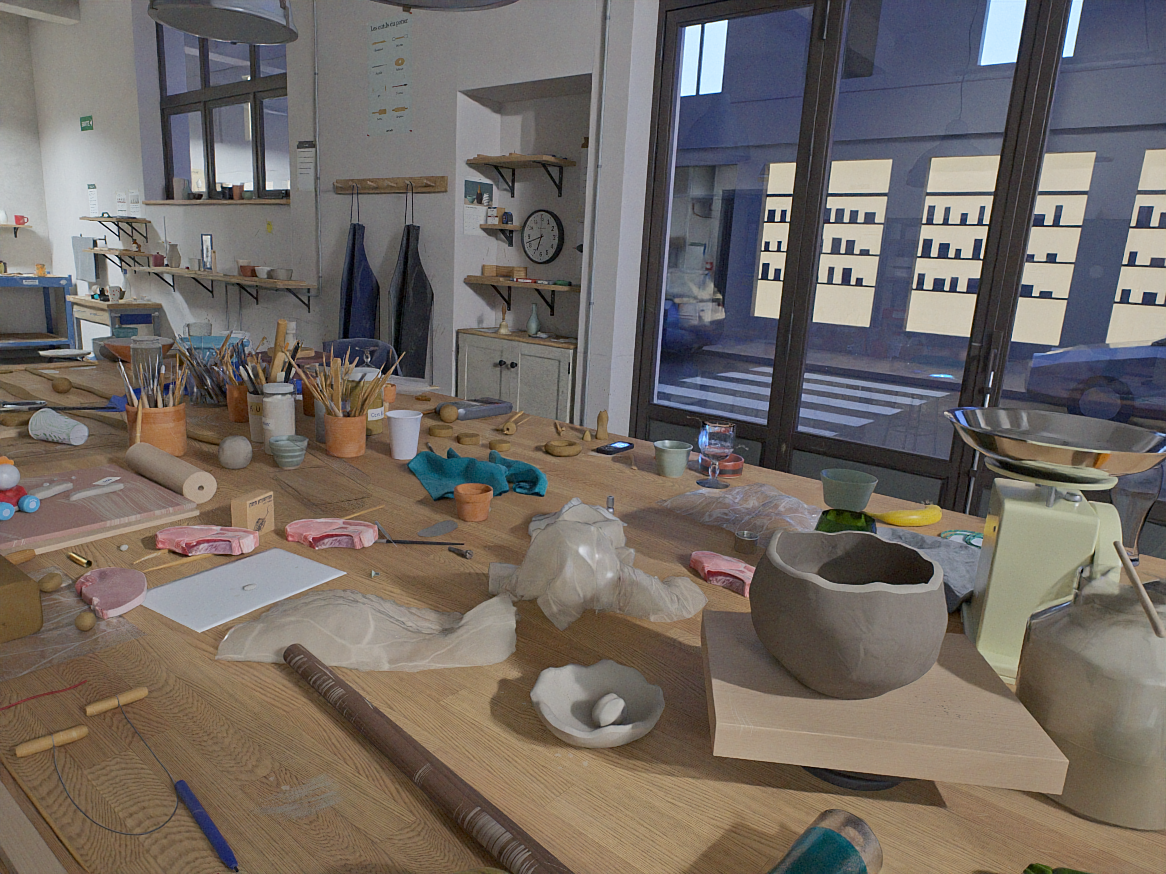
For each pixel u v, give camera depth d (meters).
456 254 4.109
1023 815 0.749
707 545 1.425
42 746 0.757
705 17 3.189
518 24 3.601
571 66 3.441
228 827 0.677
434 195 4.134
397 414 1.929
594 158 3.431
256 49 5.369
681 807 0.734
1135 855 0.704
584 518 1.347
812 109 2.961
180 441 1.806
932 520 1.590
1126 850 0.710
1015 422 1.121
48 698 0.849
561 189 3.964
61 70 7.135
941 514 1.621
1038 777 0.687
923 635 0.701
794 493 1.789
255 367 2.138
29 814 0.680
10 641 0.962
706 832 0.703
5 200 7.617
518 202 4.170
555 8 3.453
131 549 1.263
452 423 2.320
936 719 0.733
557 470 1.872
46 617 1.024
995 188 2.612
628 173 3.367
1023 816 0.748
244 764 0.760
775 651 0.755
